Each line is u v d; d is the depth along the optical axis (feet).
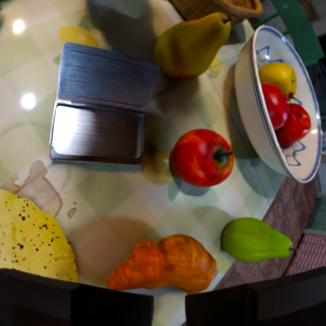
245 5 0.890
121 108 0.607
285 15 1.270
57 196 0.515
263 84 0.754
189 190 0.756
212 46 0.520
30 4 0.451
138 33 0.670
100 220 0.579
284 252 0.597
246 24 1.109
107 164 0.600
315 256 5.704
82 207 0.553
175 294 0.705
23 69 0.464
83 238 0.547
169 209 0.706
